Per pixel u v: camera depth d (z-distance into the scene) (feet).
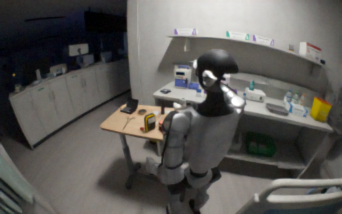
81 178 4.037
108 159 5.162
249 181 3.941
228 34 3.356
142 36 5.102
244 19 3.289
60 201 2.869
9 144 4.423
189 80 4.497
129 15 4.737
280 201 0.916
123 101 11.015
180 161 1.286
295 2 1.932
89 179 4.075
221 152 1.570
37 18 4.711
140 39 5.200
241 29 3.510
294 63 3.044
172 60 5.093
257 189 3.533
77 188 3.585
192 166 1.567
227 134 1.405
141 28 4.944
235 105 1.505
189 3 3.771
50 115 5.872
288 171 3.815
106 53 12.006
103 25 8.922
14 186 1.025
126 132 2.490
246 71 4.087
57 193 3.113
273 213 1.007
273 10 2.603
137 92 6.383
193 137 1.332
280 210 0.938
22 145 4.786
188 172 1.962
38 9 3.725
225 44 4.004
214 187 3.970
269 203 0.973
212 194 3.720
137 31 4.971
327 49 1.916
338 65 1.766
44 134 5.521
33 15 4.017
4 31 2.968
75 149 5.468
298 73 3.092
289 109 2.870
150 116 2.383
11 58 8.898
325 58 2.129
